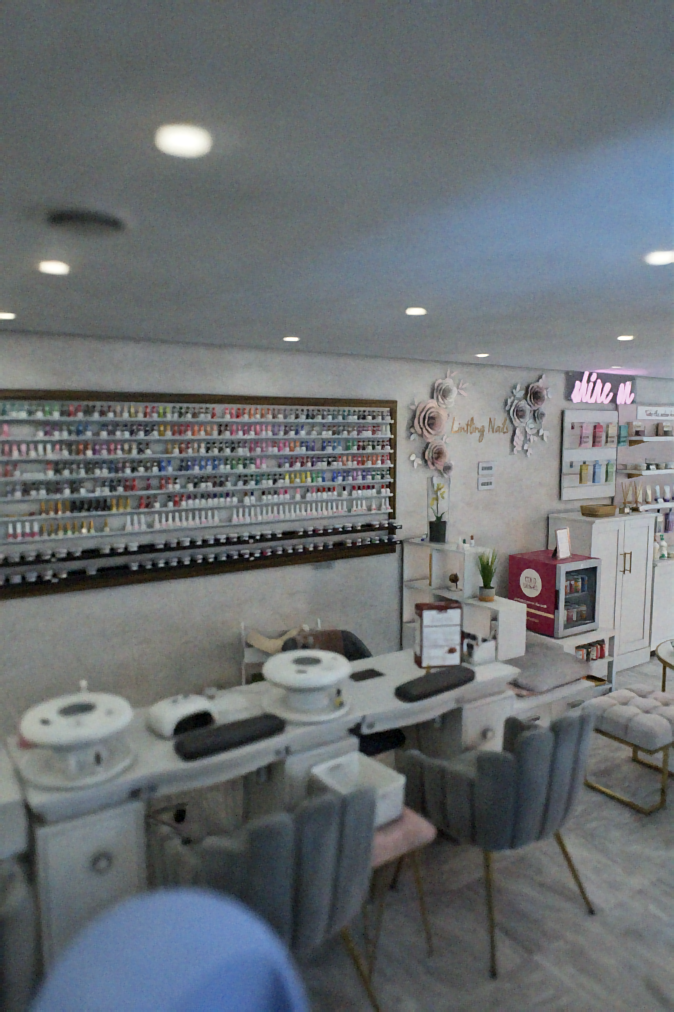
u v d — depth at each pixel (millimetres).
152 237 1635
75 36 793
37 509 3244
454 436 4673
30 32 784
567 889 2739
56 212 1409
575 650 4585
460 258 1835
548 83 902
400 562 4504
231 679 3894
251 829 1730
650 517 5320
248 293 2311
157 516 3542
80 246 1713
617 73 875
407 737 3282
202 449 3638
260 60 848
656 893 2711
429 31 784
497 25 772
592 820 3229
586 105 963
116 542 3463
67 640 3378
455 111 984
